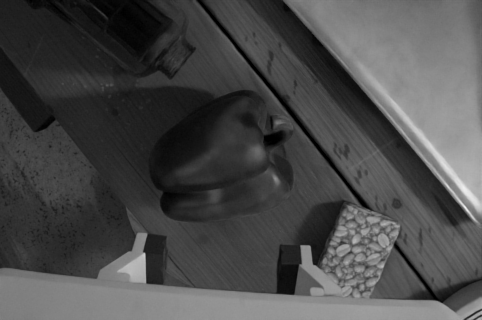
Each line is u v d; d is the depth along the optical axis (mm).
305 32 392
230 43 401
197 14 398
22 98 744
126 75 412
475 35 375
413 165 400
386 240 397
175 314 217
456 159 392
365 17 382
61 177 1240
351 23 384
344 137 402
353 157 404
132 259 257
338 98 398
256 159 339
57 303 215
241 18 396
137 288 228
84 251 1266
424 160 383
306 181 411
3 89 745
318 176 409
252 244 424
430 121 389
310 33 392
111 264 251
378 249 399
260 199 353
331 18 385
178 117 413
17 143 1238
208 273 432
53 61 417
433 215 405
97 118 420
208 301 225
